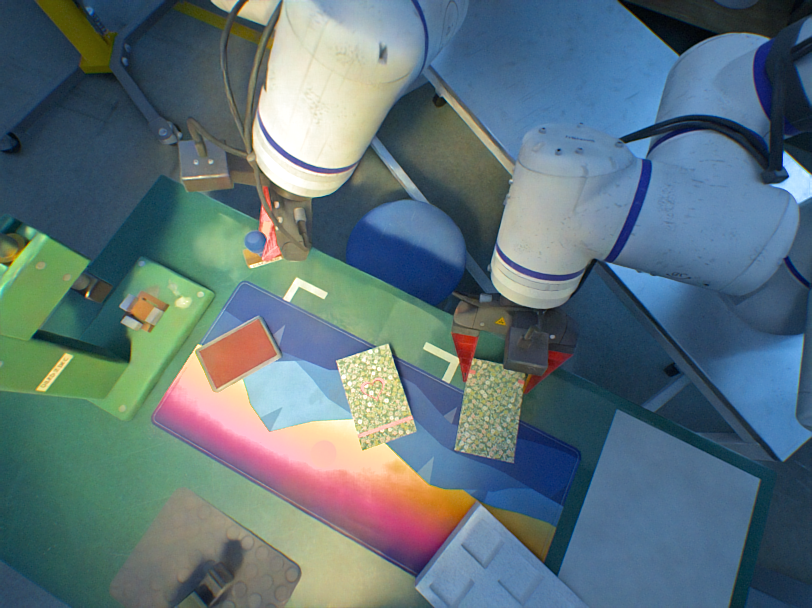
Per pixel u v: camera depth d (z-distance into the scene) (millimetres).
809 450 1343
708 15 1609
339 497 605
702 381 676
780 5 1624
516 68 833
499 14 874
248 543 587
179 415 638
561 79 825
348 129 330
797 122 356
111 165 1649
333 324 679
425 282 1021
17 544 589
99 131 1694
